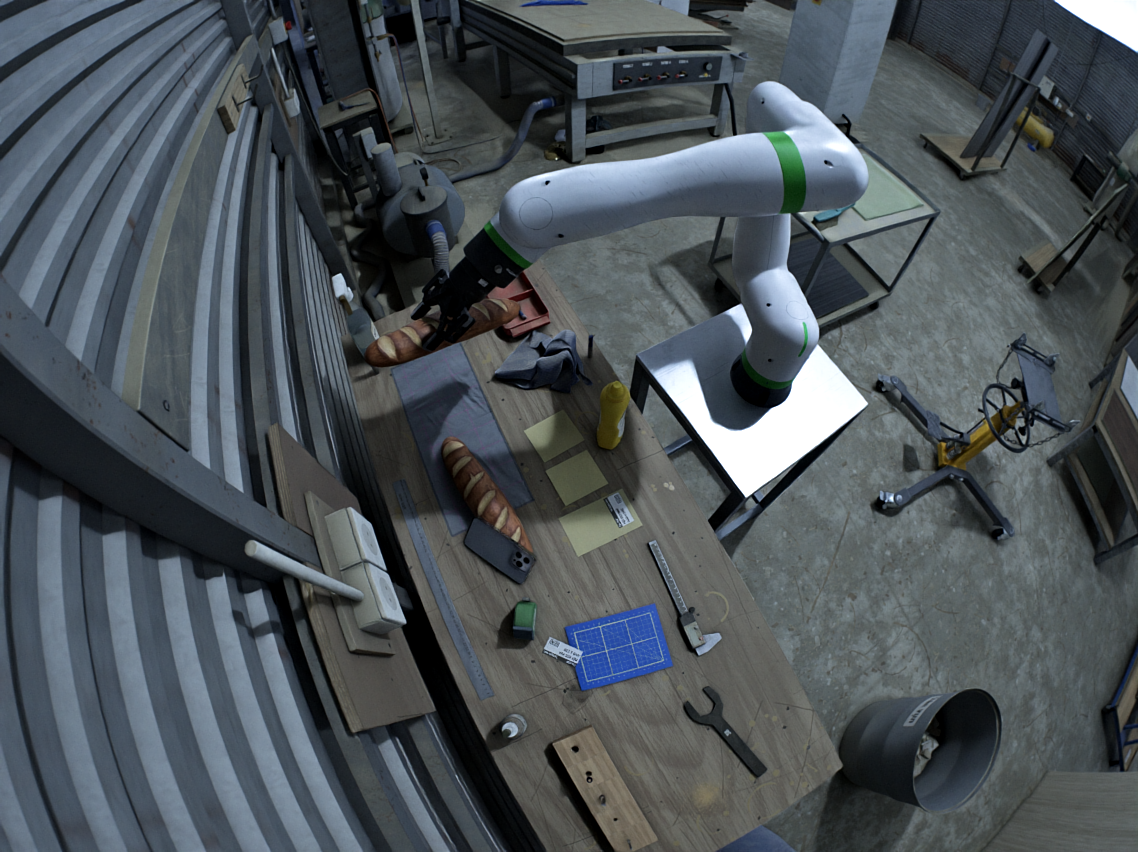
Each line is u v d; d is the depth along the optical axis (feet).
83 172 1.004
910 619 5.196
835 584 5.549
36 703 0.389
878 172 6.060
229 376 2.193
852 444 6.509
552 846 2.186
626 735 2.561
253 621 1.584
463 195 9.335
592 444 3.515
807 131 1.761
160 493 1.005
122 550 0.929
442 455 3.376
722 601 2.956
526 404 3.679
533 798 2.361
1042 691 4.152
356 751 1.434
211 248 2.339
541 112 11.191
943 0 15.641
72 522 0.737
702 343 3.768
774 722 2.533
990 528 5.691
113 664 0.726
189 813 0.612
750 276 3.157
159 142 1.672
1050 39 9.962
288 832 0.971
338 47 7.306
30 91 0.497
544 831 2.242
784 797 2.256
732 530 5.535
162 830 0.519
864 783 3.759
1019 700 4.207
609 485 3.365
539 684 2.735
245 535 1.386
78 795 0.346
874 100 13.442
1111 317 8.424
